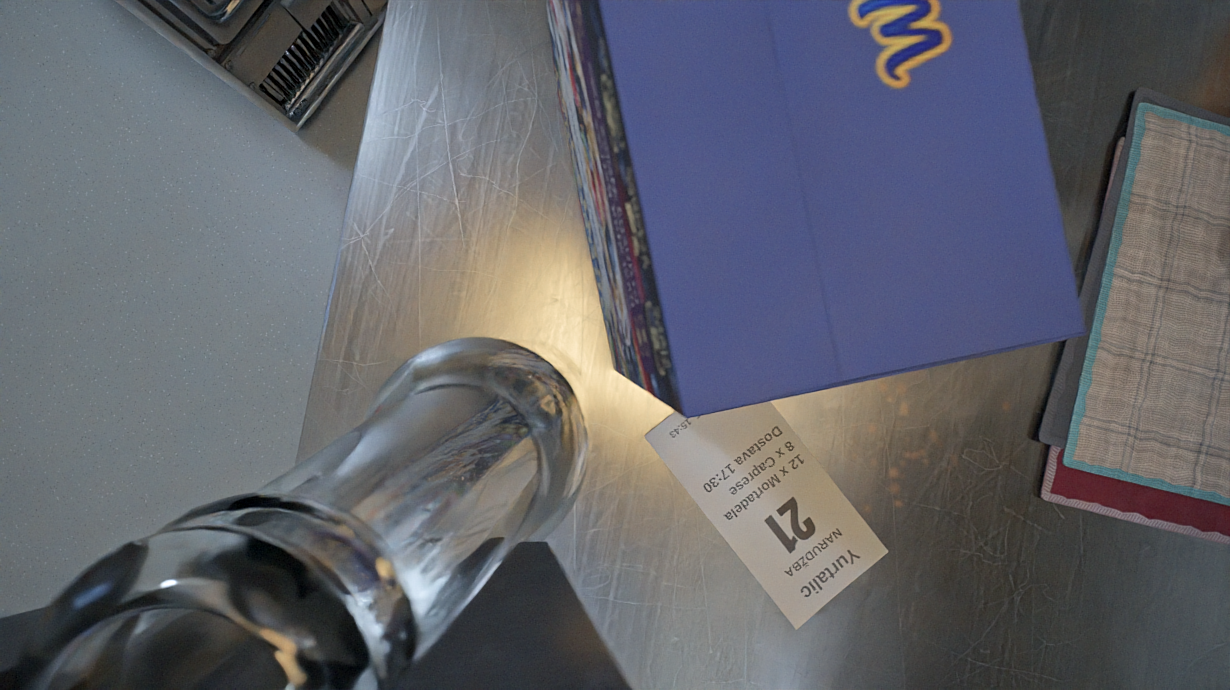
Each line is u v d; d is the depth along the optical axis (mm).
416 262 282
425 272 282
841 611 288
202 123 1138
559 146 286
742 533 285
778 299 86
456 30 285
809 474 287
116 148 1131
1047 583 293
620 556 284
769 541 285
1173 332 292
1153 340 292
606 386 285
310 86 1077
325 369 279
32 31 1127
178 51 1139
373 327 281
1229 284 295
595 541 283
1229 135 298
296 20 943
